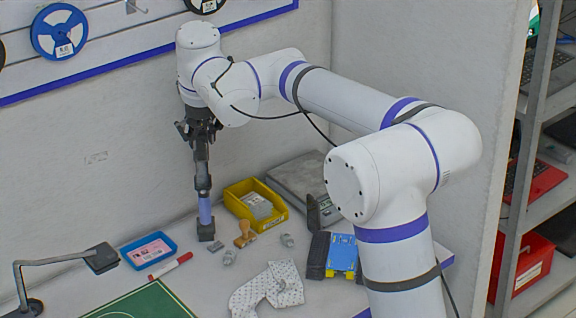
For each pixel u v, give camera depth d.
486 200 2.252
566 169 3.083
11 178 2.013
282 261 2.279
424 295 1.469
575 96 2.671
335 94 1.747
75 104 2.047
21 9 1.834
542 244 3.183
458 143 1.486
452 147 1.478
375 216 1.428
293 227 2.409
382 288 1.465
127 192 2.264
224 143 2.426
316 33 2.491
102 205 2.226
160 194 2.344
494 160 2.185
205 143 2.187
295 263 2.281
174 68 2.200
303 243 2.351
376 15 2.348
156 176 2.308
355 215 1.430
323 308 2.141
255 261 2.284
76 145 2.096
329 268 2.199
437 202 2.408
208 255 2.300
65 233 2.183
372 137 1.455
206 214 2.314
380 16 2.337
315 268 2.200
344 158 1.413
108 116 2.125
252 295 2.165
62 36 1.884
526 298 3.129
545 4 2.380
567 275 3.239
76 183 2.143
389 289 1.460
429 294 1.475
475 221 2.312
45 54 1.872
